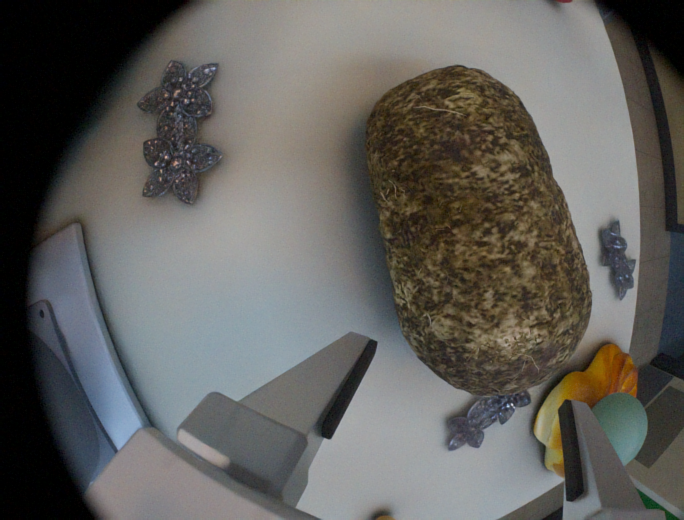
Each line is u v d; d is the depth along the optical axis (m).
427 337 0.134
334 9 0.134
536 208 0.111
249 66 0.131
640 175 1.354
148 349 0.149
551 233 0.113
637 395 1.543
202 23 0.109
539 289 0.113
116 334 0.139
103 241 0.125
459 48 0.167
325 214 0.169
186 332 0.156
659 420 1.278
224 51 0.122
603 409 0.205
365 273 0.185
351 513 0.227
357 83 0.155
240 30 0.120
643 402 1.465
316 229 0.169
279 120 0.147
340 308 0.185
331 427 0.054
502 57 0.178
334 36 0.141
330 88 0.151
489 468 0.268
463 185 0.108
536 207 0.110
